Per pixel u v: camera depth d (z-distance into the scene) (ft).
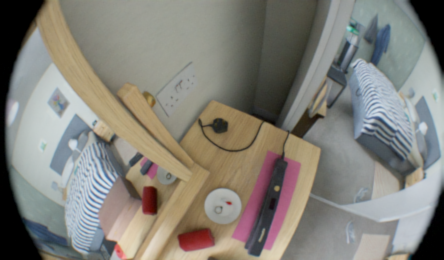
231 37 1.595
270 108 4.700
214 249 0.953
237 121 1.586
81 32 0.269
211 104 1.723
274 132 1.498
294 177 1.235
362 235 2.431
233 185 1.249
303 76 1.260
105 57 0.486
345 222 2.979
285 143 1.428
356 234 2.580
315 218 3.303
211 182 1.270
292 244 2.994
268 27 2.493
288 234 0.977
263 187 1.214
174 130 1.426
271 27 2.458
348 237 2.575
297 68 2.969
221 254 0.927
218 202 1.153
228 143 1.460
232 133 1.514
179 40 0.927
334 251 2.513
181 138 1.619
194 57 1.196
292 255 2.796
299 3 1.668
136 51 0.656
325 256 2.508
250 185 1.240
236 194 1.138
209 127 1.563
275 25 2.369
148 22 0.606
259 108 4.957
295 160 1.329
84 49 0.340
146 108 0.542
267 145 1.428
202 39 1.156
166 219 1.031
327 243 2.757
